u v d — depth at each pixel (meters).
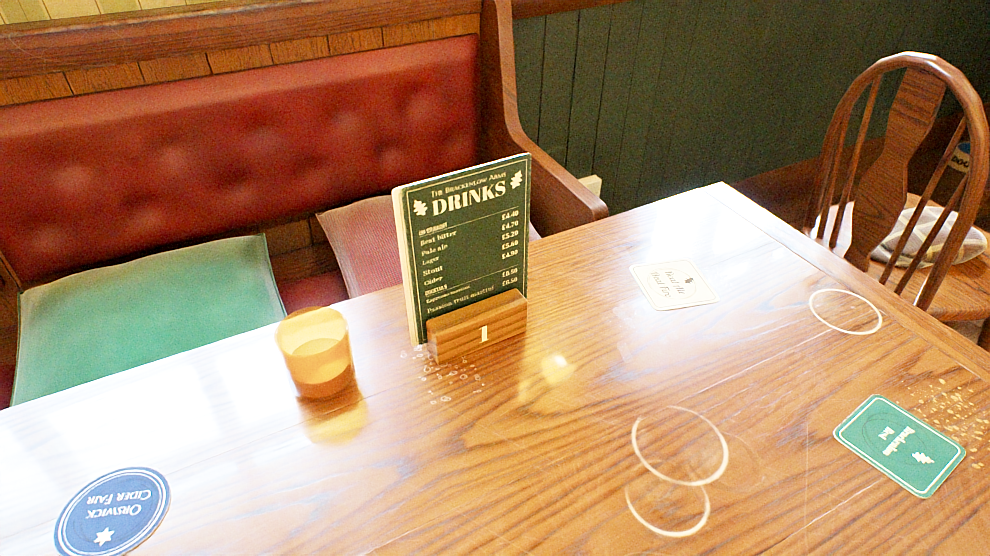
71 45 0.983
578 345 0.738
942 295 1.266
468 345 0.714
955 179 2.483
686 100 1.819
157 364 0.707
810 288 0.824
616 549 0.548
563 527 0.563
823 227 1.392
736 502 0.585
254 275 1.101
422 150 1.363
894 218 1.203
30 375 0.919
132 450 0.620
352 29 1.168
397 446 0.627
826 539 0.559
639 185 1.939
